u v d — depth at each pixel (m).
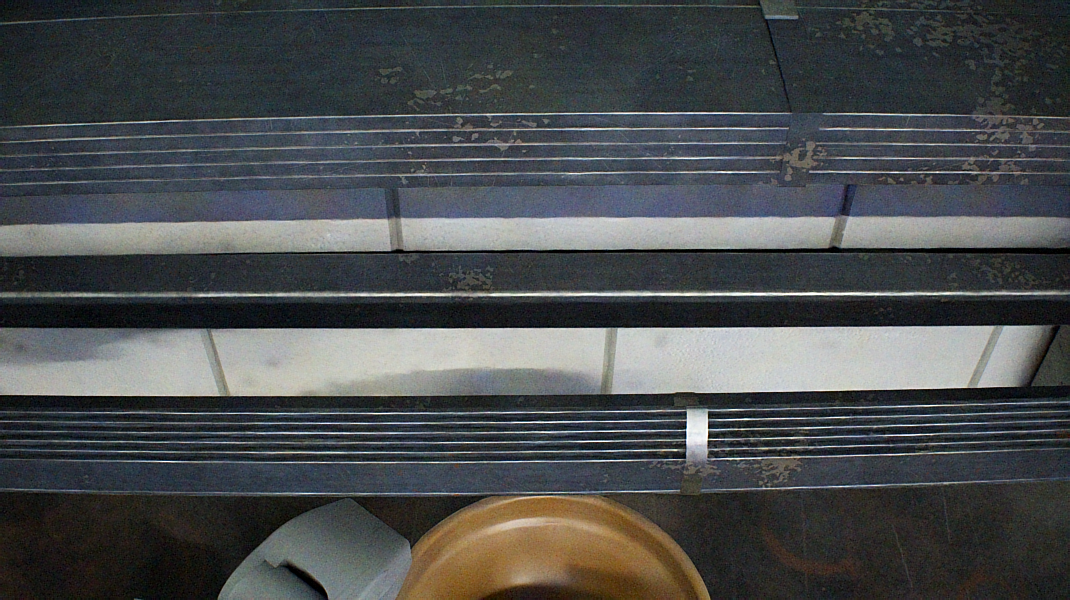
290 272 0.839
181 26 0.531
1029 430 0.741
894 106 0.497
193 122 0.489
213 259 0.847
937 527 1.182
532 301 0.834
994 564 1.153
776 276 0.840
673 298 0.833
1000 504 1.199
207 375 1.245
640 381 1.264
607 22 0.533
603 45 0.521
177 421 0.733
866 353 1.236
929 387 1.285
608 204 1.068
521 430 0.737
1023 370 1.267
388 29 0.528
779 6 0.538
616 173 0.517
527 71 0.509
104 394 1.268
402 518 1.190
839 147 0.508
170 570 1.146
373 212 1.070
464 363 1.235
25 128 0.488
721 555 1.163
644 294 0.831
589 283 0.834
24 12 0.541
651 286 0.833
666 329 1.200
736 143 0.505
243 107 0.493
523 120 0.494
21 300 0.829
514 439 0.737
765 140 0.504
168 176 0.511
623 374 1.254
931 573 1.147
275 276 0.837
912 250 1.119
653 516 1.193
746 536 1.177
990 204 1.074
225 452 0.734
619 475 0.751
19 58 0.518
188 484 0.754
